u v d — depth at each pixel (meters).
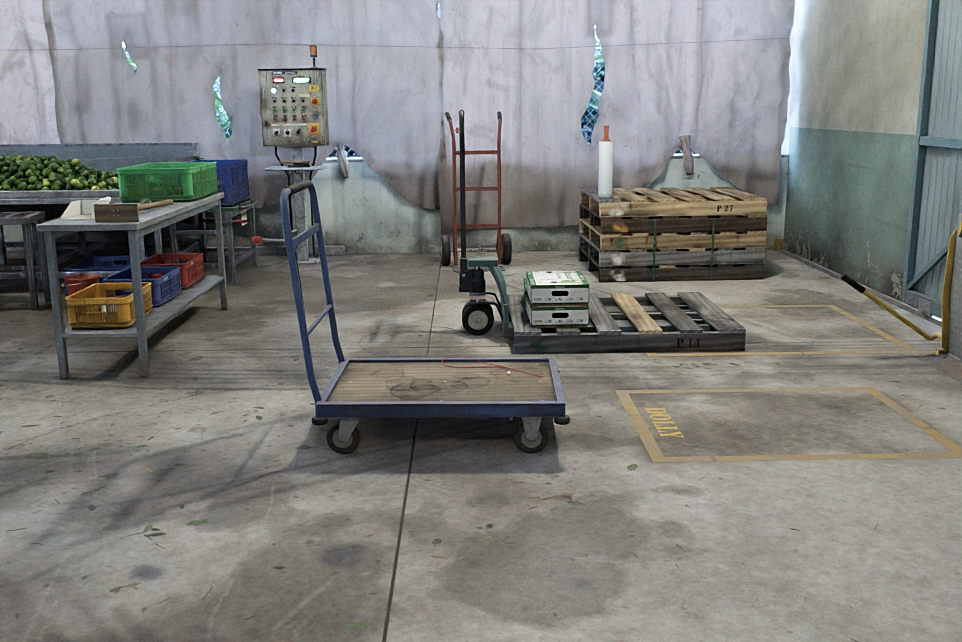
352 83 7.883
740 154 8.136
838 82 7.086
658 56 7.959
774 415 3.903
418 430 3.766
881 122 6.364
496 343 5.130
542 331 5.118
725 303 6.096
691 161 8.131
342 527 2.904
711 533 2.838
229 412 4.012
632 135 8.082
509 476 3.289
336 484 3.235
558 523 2.916
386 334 5.358
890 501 3.052
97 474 3.345
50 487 3.234
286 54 7.883
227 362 4.802
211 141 7.959
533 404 3.403
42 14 7.777
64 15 7.727
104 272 6.374
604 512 2.991
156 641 2.292
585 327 5.117
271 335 5.362
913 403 4.040
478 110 8.009
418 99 7.929
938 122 5.513
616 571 2.613
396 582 2.565
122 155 7.716
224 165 6.885
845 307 5.941
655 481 3.233
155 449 3.585
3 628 2.357
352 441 3.505
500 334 5.331
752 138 8.075
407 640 2.286
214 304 6.225
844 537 2.803
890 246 6.254
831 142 7.237
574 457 3.461
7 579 2.603
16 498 3.145
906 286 5.825
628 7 7.836
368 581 2.572
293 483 3.247
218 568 2.653
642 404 4.063
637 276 6.853
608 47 7.949
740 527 2.876
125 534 2.871
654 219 6.762
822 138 7.418
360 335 5.341
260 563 2.679
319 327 5.545
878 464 3.364
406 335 5.330
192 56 7.856
